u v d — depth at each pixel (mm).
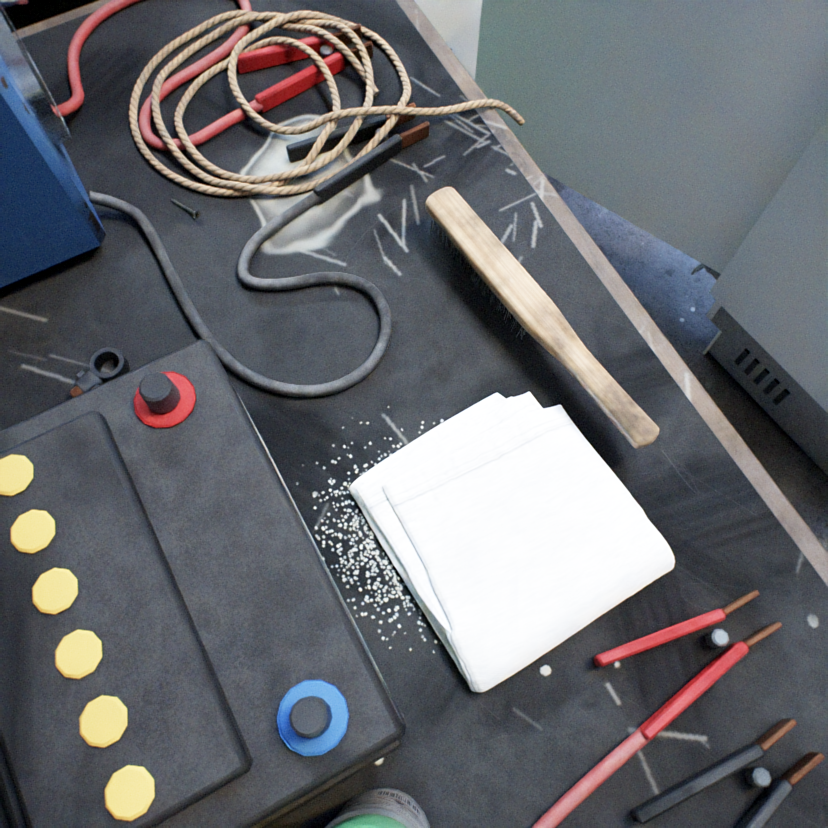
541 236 676
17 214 584
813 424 1449
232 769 348
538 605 540
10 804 357
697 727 530
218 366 439
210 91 736
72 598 373
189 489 411
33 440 405
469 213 635
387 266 665
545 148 1498
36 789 345
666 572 559
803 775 504
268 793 358
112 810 339
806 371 1379
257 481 412
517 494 571
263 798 357
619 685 540
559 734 529
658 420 613
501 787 517
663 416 614
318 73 728
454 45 1618
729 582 566
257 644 382
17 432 423
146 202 690
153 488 411
